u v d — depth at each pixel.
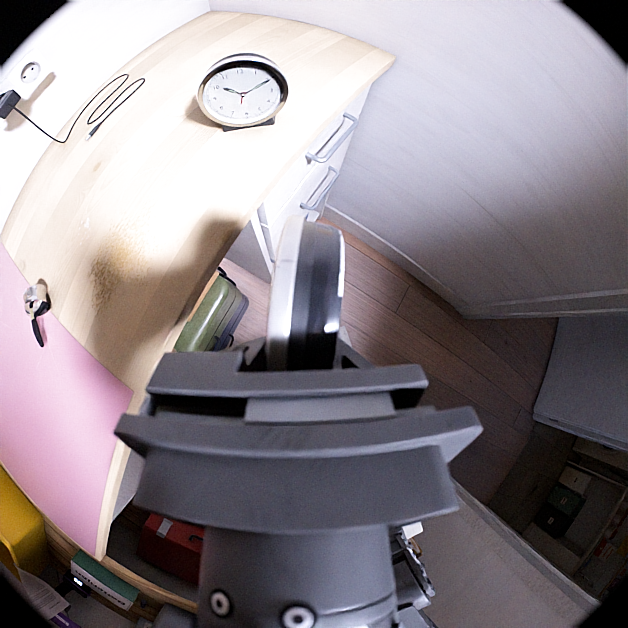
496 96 0.249
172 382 0.064
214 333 0.769
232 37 0.245
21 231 0.201
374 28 0.236
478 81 0.244
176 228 0.241
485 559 0.345
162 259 0.239
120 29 0.133
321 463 0.050
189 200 0.242
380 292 1.201
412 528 0.309
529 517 1.396
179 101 0.238
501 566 0.290
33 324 0.178
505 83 0.211
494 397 1.289
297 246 0.090
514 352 1.313
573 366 1.103
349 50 0.270
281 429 0.054
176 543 0.456
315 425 0.054
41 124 0.156
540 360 1.353
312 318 0.088
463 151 0.429
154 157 0.236
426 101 0.360
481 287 0.921
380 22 0.217
